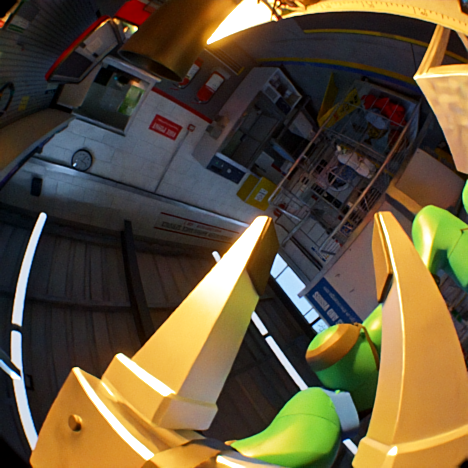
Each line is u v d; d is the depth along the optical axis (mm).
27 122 419
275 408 1823
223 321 57
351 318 1082
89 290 1792
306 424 146
